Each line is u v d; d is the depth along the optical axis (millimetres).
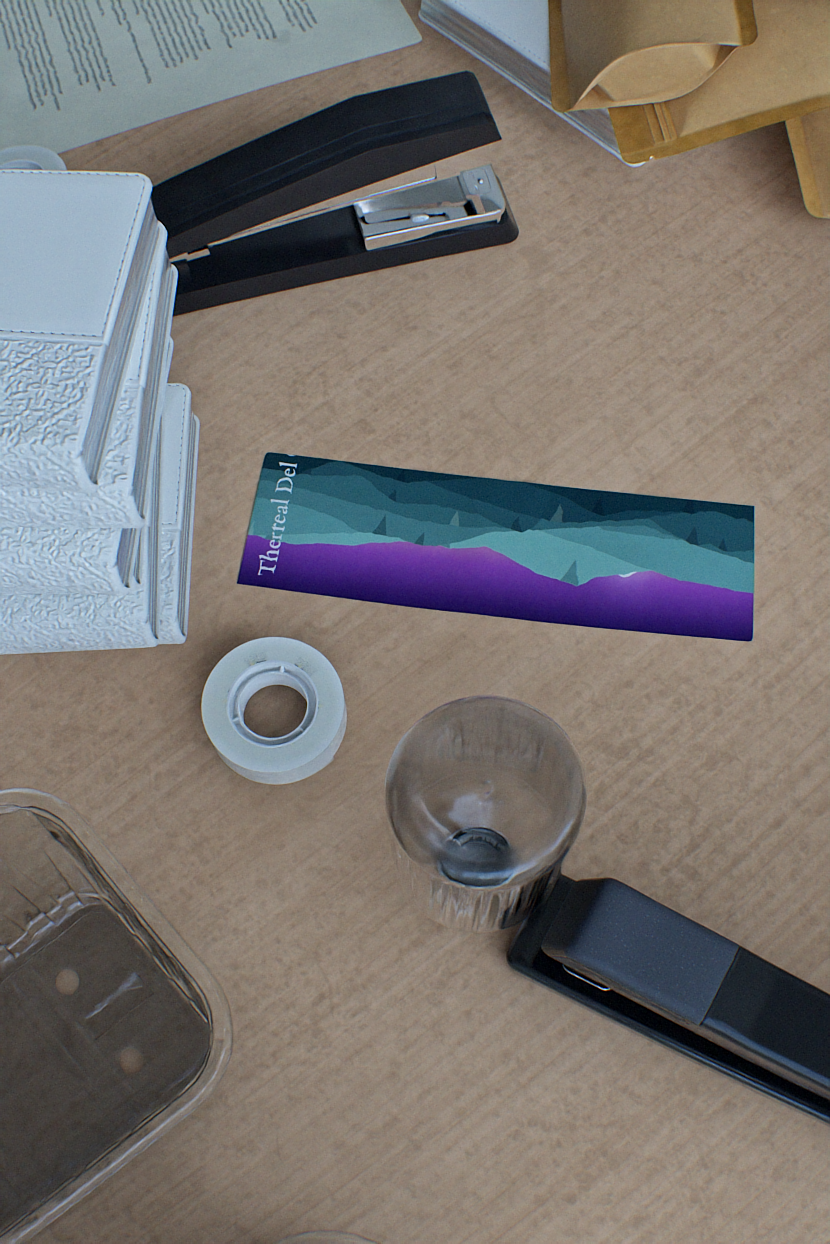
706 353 634
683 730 562
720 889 535
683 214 666
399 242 642
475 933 531
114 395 453
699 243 659
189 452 608
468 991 522
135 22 730
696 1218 483
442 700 570
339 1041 515
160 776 559
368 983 524
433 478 609
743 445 614
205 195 600
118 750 564
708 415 620
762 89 617
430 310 645
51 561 468
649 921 467
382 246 641
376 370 633
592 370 631
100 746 564
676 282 650
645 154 629
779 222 664
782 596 584
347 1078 509
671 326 640
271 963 528
